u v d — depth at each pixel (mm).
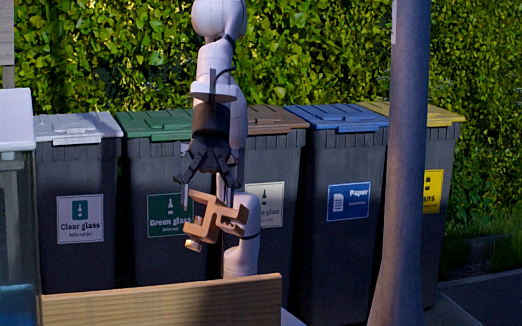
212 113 1447
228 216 1384
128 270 4153
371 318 1735
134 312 1190
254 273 2003
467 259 5290
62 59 4540
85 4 4600
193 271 3928
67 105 4531
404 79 1615
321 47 5244
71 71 4498
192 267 3921
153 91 4886
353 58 5125
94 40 4668
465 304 4606
